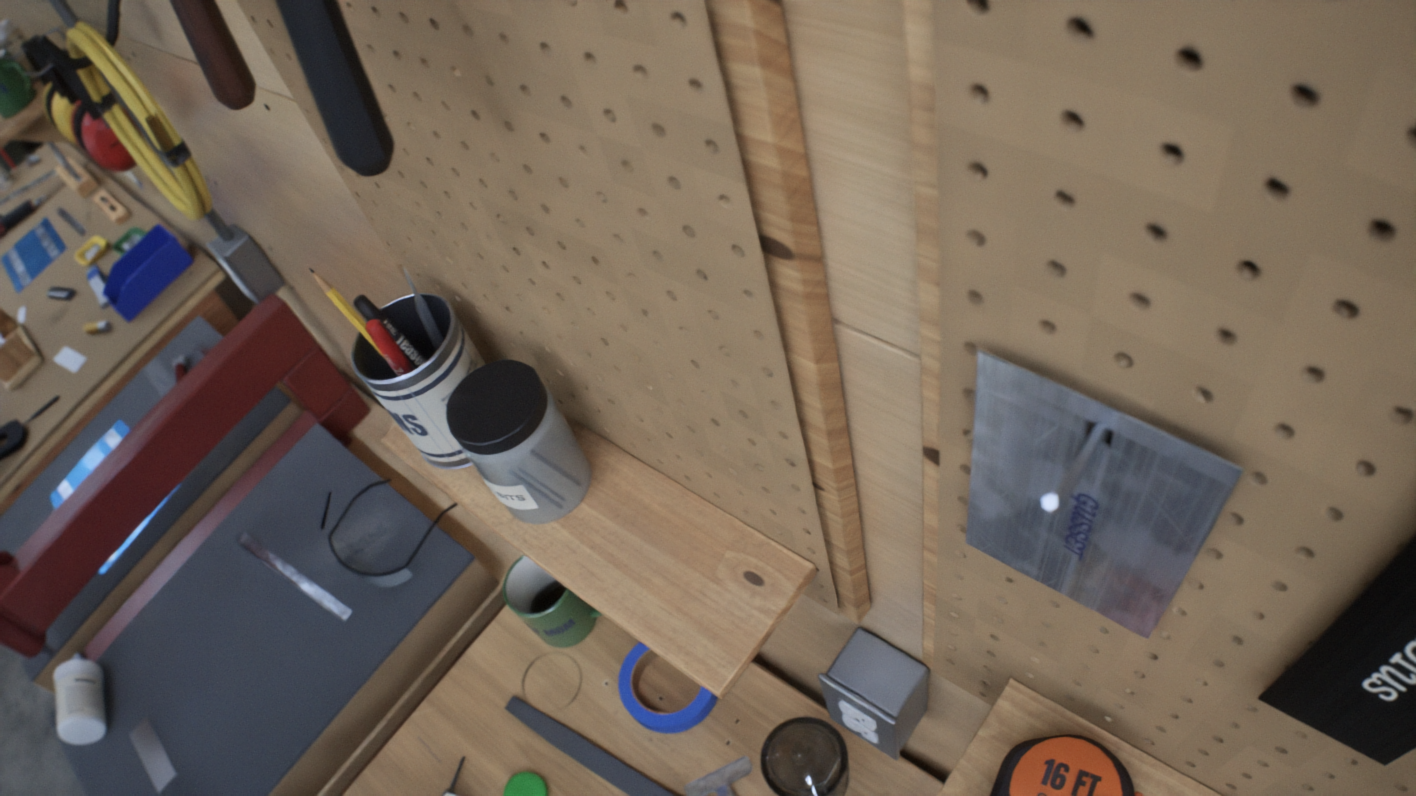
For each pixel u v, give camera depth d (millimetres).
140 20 757
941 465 360
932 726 757
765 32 257
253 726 1018
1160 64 170
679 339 434
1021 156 216
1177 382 236
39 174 2197
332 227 822
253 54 606
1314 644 261
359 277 899
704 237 348
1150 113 181
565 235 430
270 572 1161
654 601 557
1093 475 282
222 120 815
